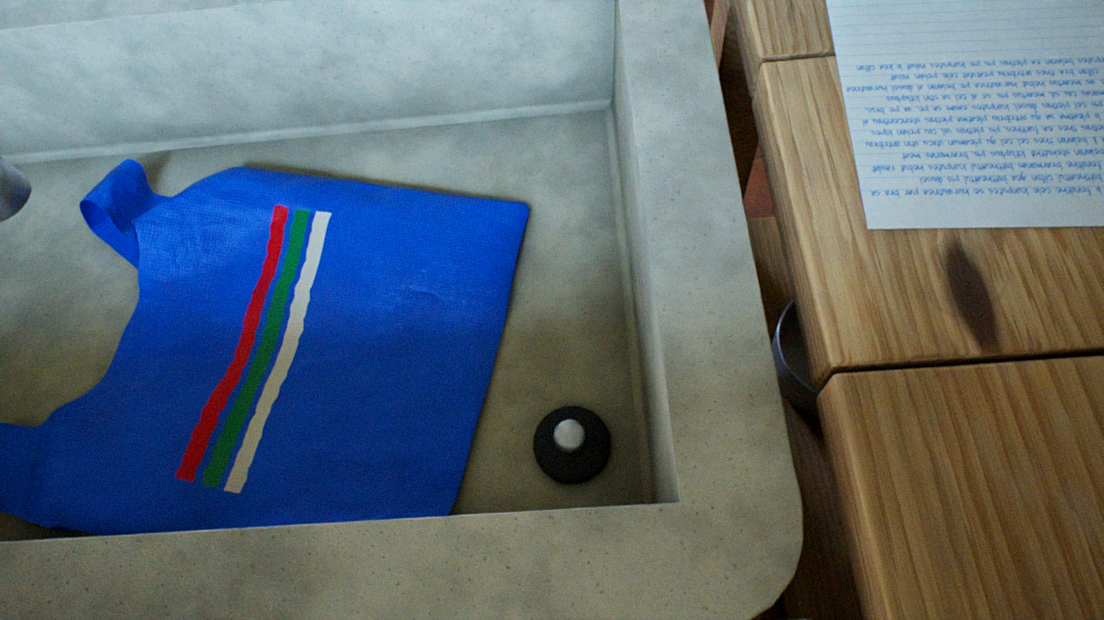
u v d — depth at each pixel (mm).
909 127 400
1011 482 314
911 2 440
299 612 335
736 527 335
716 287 390
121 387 532
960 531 307
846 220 378
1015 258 360
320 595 337
